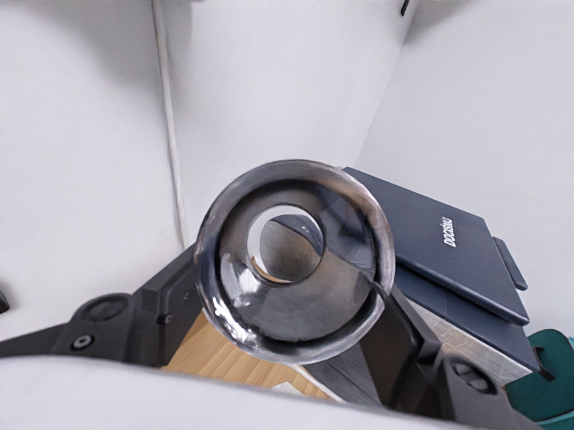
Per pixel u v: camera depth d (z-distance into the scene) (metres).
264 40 0.212
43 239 0.138
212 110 0.199
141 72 0.141
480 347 0.230
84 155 0.136
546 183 0.593
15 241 0.127
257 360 0.282
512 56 0.543
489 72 0.576
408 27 0.621
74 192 0.140
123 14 0.122
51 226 0.138
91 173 0.143
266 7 0.197
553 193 0.593
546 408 0.552
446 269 0.275
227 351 0.284
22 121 0.109
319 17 0.267
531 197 0.620
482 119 0.617
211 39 0.169
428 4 0.592
